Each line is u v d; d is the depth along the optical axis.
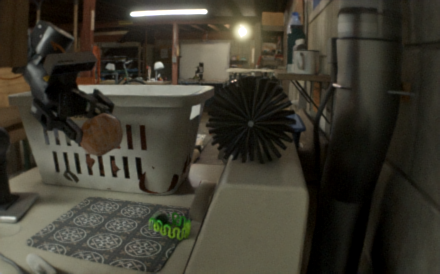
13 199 0.679
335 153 0.576
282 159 0.424
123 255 0.529
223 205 0.341
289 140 0.395
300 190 0.329
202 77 9.758
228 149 0.428
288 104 0.387
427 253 0.401
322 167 1.148
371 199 0.633
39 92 0.561
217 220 0.345
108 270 0.488
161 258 0.527
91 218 0.654
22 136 2.677
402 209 0.515
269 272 0.349
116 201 0.744
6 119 2.369
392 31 0.465
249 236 0.344
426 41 0.439
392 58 0.472
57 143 0.829
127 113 0.729
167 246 0.565
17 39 0.498
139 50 9.194
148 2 5.334
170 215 0.686
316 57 1.144
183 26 9.361
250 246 0.346
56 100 0.549
